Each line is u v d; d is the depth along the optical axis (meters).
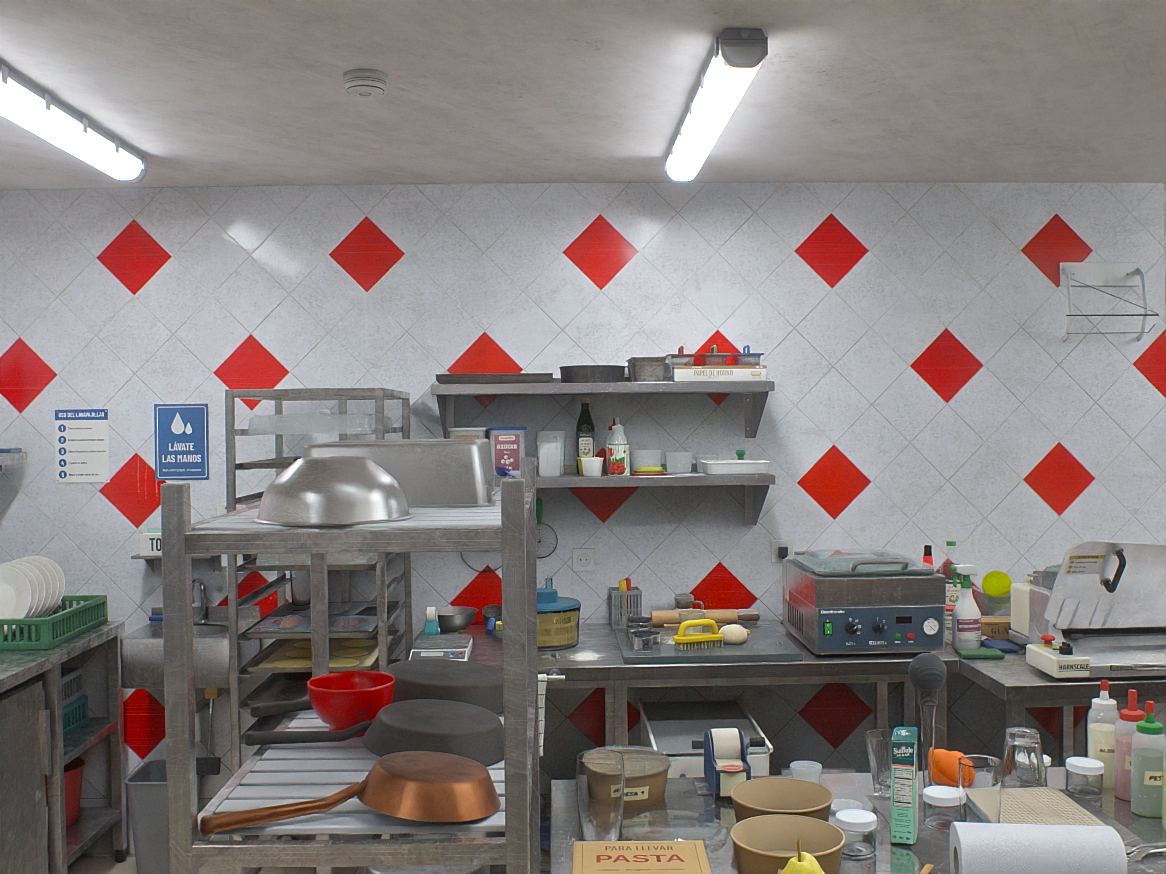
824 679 3.436
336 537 1.405
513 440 3.959
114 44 2.532
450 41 2.561
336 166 3.805
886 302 4.148
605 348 4.125
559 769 4.133
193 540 1.401
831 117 3.248
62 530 4.083
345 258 4.100
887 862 1.774
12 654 3.454
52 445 4.081
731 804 2.060
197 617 4.083
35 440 4.078
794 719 4.152
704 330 4.133
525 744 1.411
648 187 4.124
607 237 4.122
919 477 4.156
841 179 4.102
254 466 3.424
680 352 4.063
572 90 2.960
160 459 4.085
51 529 4.082
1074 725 4.178
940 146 3.603
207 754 3.750
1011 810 1.936
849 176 4.052
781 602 4.147
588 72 2.806
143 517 4.090
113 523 4.087
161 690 4.096
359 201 4.099
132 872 3.926
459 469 1.764
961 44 2.605
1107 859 1.566
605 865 1.632
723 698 4.145
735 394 4.137
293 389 3.403
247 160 3.694
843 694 4.156
